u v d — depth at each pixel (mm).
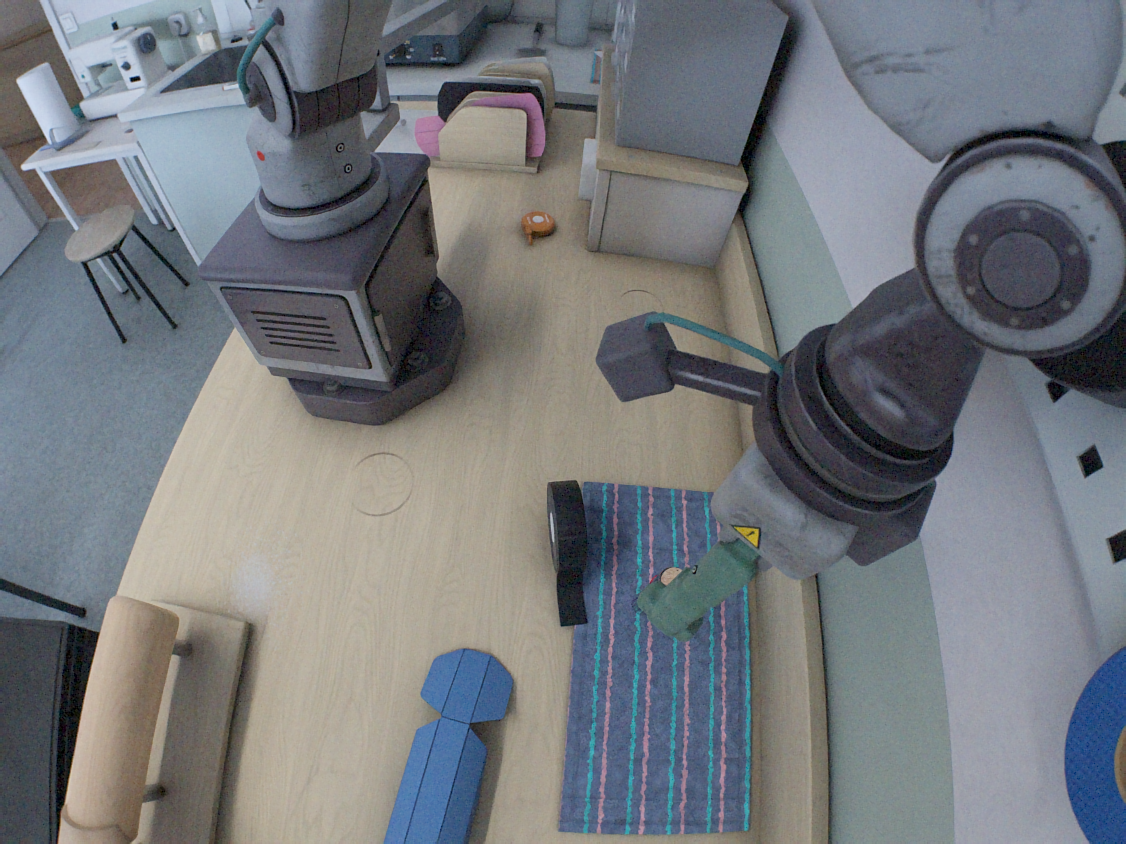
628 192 619
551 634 431
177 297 1747
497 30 1243
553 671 414
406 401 528
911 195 292
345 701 382
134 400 1472
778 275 529
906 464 125
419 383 521
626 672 413
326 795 336
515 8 1265
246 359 566
